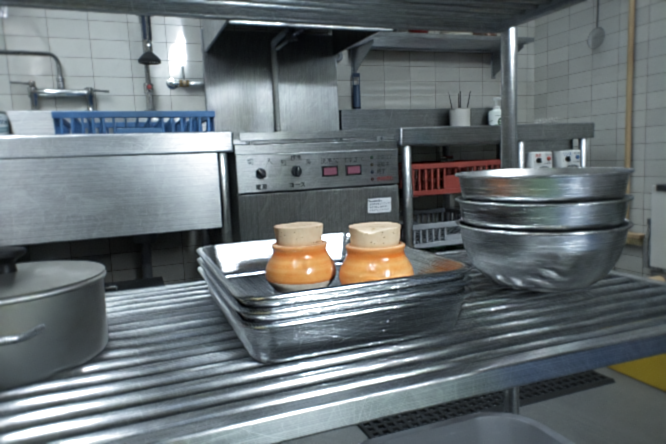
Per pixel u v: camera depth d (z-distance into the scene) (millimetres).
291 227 597
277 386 427
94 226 1689
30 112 2112
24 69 2145
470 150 2939
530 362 449
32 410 416
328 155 1961
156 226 1755
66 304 461
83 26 2206
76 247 2267
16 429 388
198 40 2371
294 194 1931
